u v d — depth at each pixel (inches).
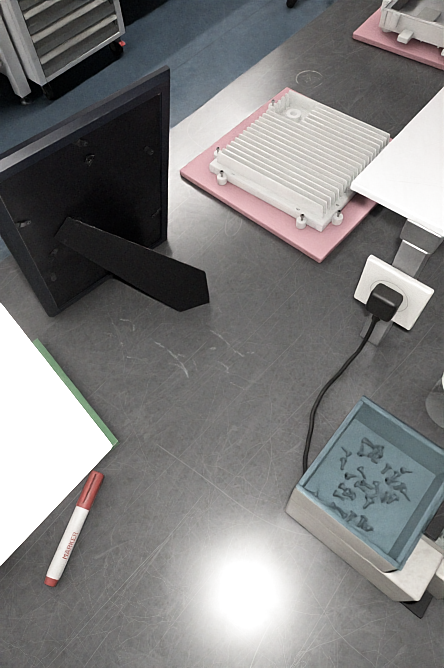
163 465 24.78
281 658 20.55
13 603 21.92
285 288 29.93
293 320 28.77
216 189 33.68
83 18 89.04
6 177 18.00
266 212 32.47
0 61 89.59
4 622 21.56
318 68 40.93
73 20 88.15
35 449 3.93
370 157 32.86
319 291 29.73
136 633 21.18
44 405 3.67
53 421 3.91
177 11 108.47
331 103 38.59
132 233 28.29
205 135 37.22
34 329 29.09
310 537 22.85
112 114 19.31
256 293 29.82
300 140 33.92
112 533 23.25
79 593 22.03
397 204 19.66
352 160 32.29
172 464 24.79
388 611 21.26
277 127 34.45
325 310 29.04
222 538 22.97
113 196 23.99
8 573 22.54
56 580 21.92
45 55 86.97
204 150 36.39
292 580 21.99
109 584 22.17
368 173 20.58
